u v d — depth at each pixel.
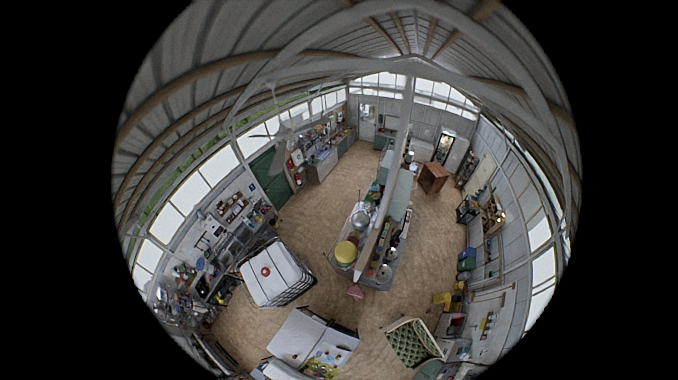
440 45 0.933
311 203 4.493
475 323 0.919
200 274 1.561
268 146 3.133
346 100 6.024
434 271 2.689
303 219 4.055
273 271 1.960
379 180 2.879
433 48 1.210
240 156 2.474
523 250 0.872
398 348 1.204
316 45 0.974
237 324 1.503
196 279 1.408
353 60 0.596
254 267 1.960
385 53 2.050
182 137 0.923
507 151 1.992
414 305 2.159
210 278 1.655
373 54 1.998
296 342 1.172
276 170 0.906
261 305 1.439
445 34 0.585
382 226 2.259
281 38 0.592
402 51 1.980
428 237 3.420
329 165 5.246
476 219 3.030
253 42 0.467
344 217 4.091
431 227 3.635
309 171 4.787
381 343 1.562
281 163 0.952
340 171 5.600
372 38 1.139
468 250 2.464
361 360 1.243
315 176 4.821
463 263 2.401
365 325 1.953
